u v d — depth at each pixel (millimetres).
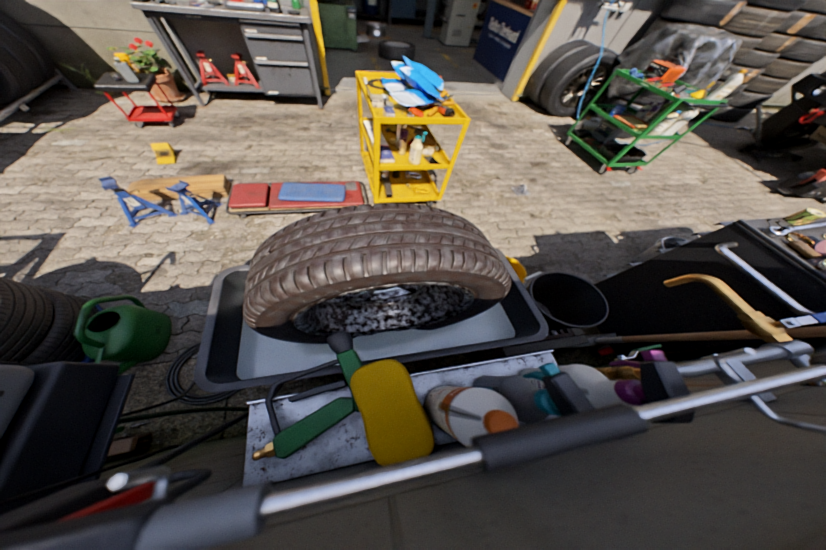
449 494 259
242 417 596
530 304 777
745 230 766
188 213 1738
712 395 227
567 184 2400
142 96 2688
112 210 1693
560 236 1944
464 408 300
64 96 2541
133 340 1042
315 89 2683
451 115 1326
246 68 2571
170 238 1597
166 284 1404
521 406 348
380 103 1335
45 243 1491
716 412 362
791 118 2935
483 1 4725
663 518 175
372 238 397
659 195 2432
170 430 1021
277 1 2051
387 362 430
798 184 2569
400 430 377
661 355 287
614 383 324
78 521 152
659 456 263
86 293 1331
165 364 1163
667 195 2444
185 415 1054
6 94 2079
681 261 931
